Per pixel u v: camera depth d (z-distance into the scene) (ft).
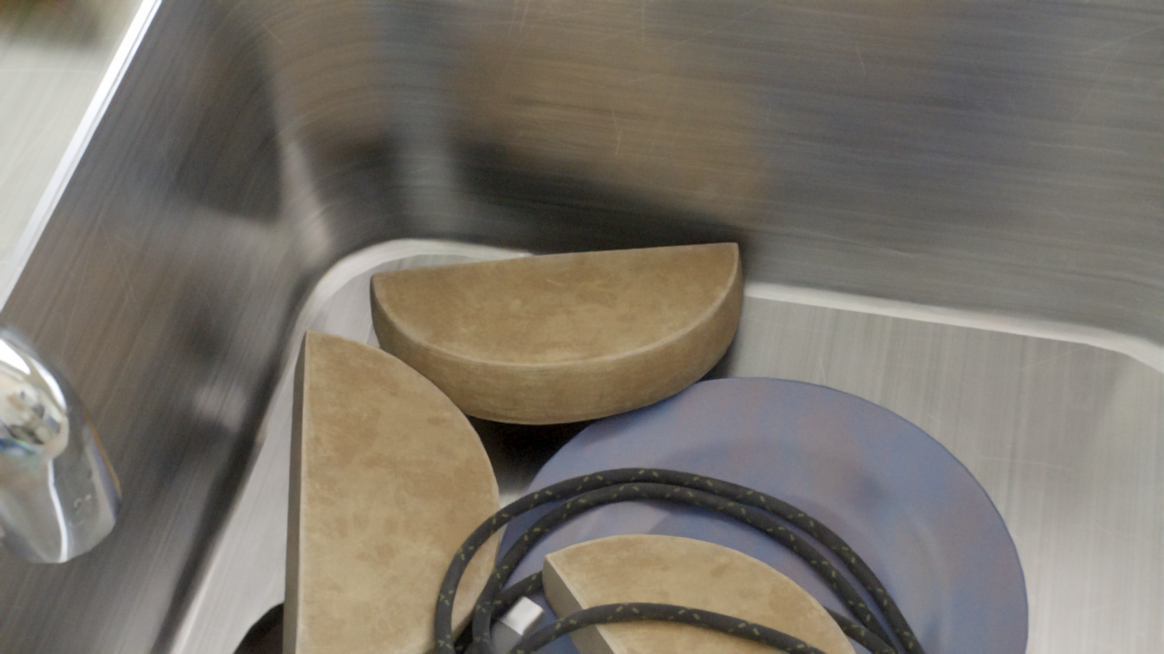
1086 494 2.177
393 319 2.224
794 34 2.080
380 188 2.392
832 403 2.207
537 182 2.343
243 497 2.236
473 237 2.442
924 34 2.041
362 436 2.114
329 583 1.989
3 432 0.925
